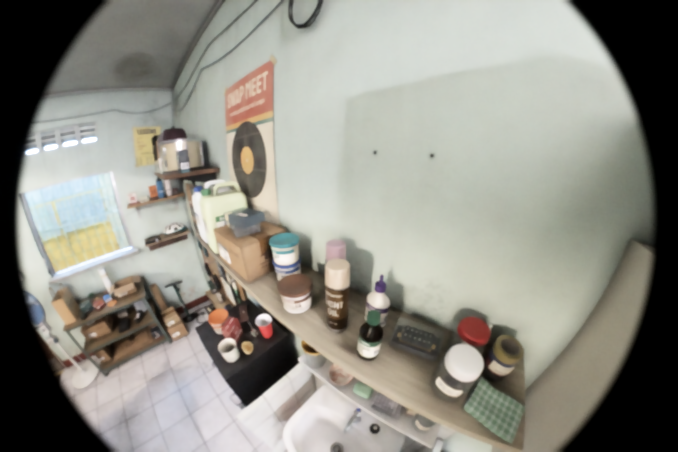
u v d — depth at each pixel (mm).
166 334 1599
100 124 1053
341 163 453
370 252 473
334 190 490
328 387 836
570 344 203
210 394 1232
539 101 184
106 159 1189
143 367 1263
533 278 252
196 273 2239
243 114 669
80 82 701
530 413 209
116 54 658
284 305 454
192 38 835
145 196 1497
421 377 285
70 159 898
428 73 276
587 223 177
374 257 469
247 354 744
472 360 227
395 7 257
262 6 452
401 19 262
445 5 208
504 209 266
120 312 1384
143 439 672
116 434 593
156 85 1333
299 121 499
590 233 175
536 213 232
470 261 325
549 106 177
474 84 238
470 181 292
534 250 244
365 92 362
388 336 385
